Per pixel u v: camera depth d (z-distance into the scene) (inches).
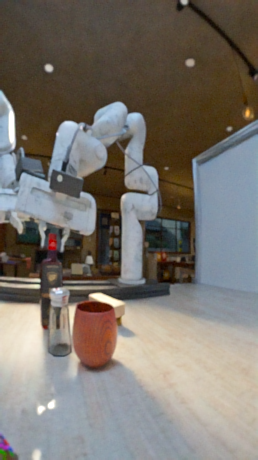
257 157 25.84
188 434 4.91
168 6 37.66
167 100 76.62
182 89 68.88
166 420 5.73
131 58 56.99
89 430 5.19
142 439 4.92
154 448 4.52
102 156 18.11
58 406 6.10
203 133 96.95
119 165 148.58
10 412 5.00
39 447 4.03
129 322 16.89
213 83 62.14
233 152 31.13
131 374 8.96
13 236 183.57
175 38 47.38
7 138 19.45
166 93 72.52
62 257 205.00
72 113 87.00
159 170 153.87
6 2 31.21
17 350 9.51
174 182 178.28
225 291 28.77
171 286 35.85
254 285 25.66
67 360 9.73
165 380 8.35
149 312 19.97
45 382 7.41
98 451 4.37
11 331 11.71
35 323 14.18
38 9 36.47
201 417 5.59
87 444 4.58
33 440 4.21
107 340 9.23
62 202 15.16
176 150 119.70
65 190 12.28
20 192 13.02
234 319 15.79
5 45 44.48
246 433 4.20
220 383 7.40
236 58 48.15
